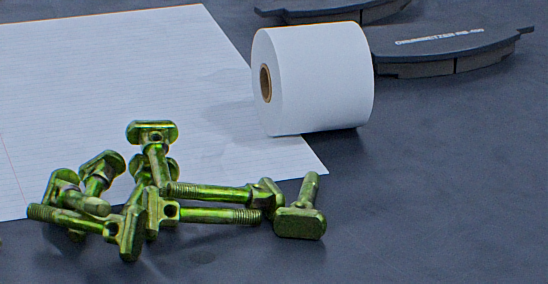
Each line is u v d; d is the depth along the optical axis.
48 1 1.149
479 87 1.038
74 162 0.919
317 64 0.921
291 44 0.922
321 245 0.844
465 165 0.935
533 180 0.920
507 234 0.861
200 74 1.040
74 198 0.824
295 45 0.922
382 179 0.915
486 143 0.963
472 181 0.917
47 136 0.949
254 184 0.867
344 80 0.927
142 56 1.063
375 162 0.935
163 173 0.866
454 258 0.836
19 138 0.945
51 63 1.047
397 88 1.032
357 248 0.842
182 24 1.117
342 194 0.897
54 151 0.931
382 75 1.050
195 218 0.844
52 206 0.831
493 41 1.060
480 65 1.065
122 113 0.982
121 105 0.992
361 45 0.934
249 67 1.053
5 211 0.864
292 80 0.916
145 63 1.053
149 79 1.029
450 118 0.993
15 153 0.927
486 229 0.866
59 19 1.117
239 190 0.857
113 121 0.971
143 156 0.892
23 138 0.945
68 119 0.971
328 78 0.923
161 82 1.026
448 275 0.820
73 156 0.926
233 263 0.824
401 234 0.858
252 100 1.006
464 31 1.074
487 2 1.178
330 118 0.939
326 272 0.819
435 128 0.979
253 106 0.998
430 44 1.052
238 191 0.856
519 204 0.893
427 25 1.082
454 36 1.066
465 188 0.909
